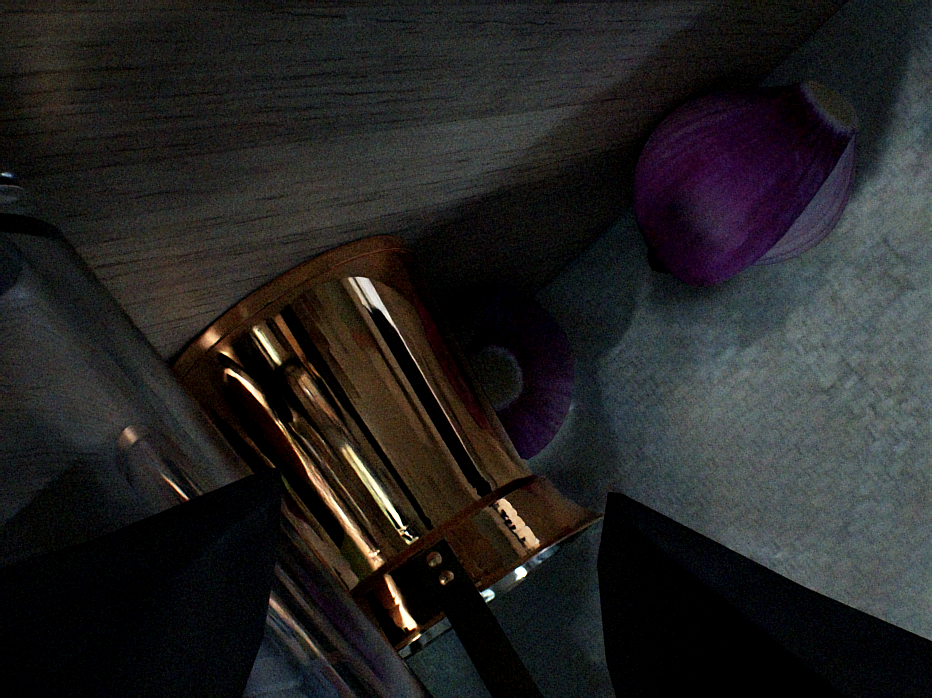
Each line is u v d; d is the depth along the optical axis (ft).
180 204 0.964
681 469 1.830
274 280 1.203
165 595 0.371
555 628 2.005
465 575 1.149
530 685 1.035
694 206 1.404
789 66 1.633
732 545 1.809
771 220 1.392
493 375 1.559
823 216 1.522
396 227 1.287
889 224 1.603
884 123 1.582
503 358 1.557
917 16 1.537
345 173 1.098
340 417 1.193
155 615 0.364
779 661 0.357
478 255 1.540
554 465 1.947
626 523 0.490
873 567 1.702
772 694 0.361
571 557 1.962
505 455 1.251
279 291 1.202
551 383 1.619
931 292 1.591
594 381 1.880
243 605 0.465
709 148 1.403
